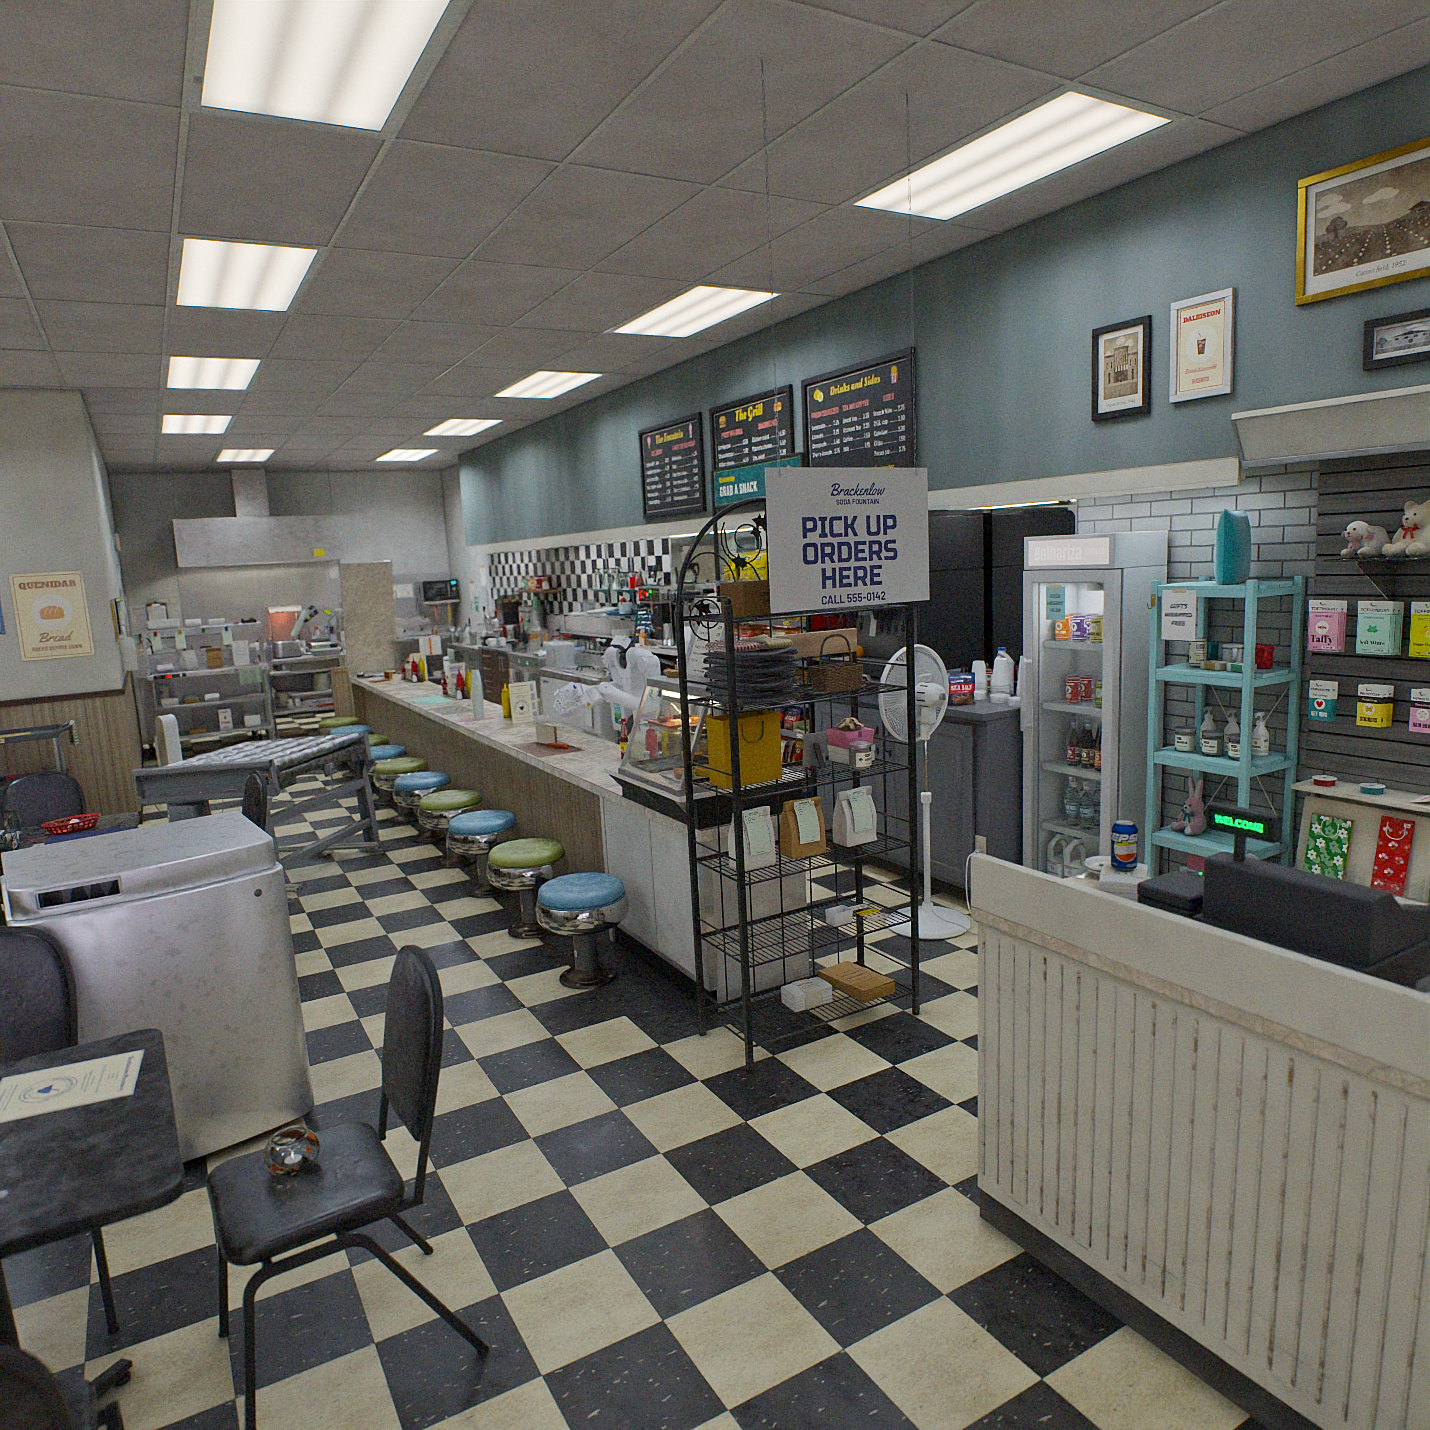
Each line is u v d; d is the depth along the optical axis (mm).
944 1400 2064
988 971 2489
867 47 2792
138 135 3070
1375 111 3144
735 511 6875
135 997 2871
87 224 3799
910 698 3603
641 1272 2496
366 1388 2167
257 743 6274
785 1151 2980
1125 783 4333
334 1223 2063
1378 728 3641
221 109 2934
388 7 2460
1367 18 2710
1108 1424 1981
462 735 7072
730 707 3231
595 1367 2201
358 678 9895
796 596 3104
